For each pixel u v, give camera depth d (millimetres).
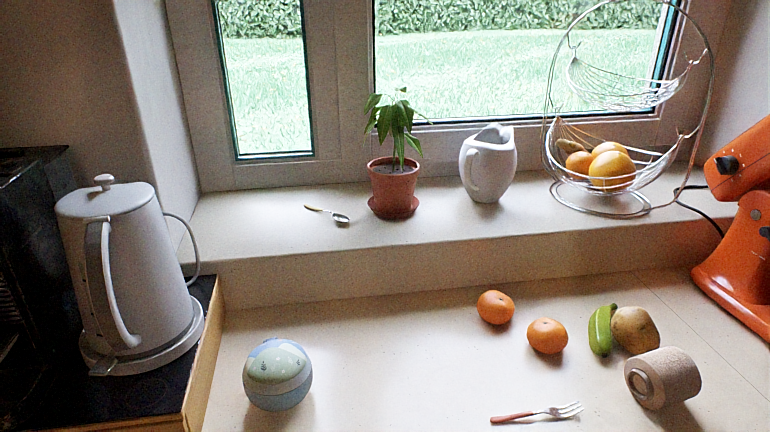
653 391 726
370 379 811
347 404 765
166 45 988
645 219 1052
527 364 840
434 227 1024
